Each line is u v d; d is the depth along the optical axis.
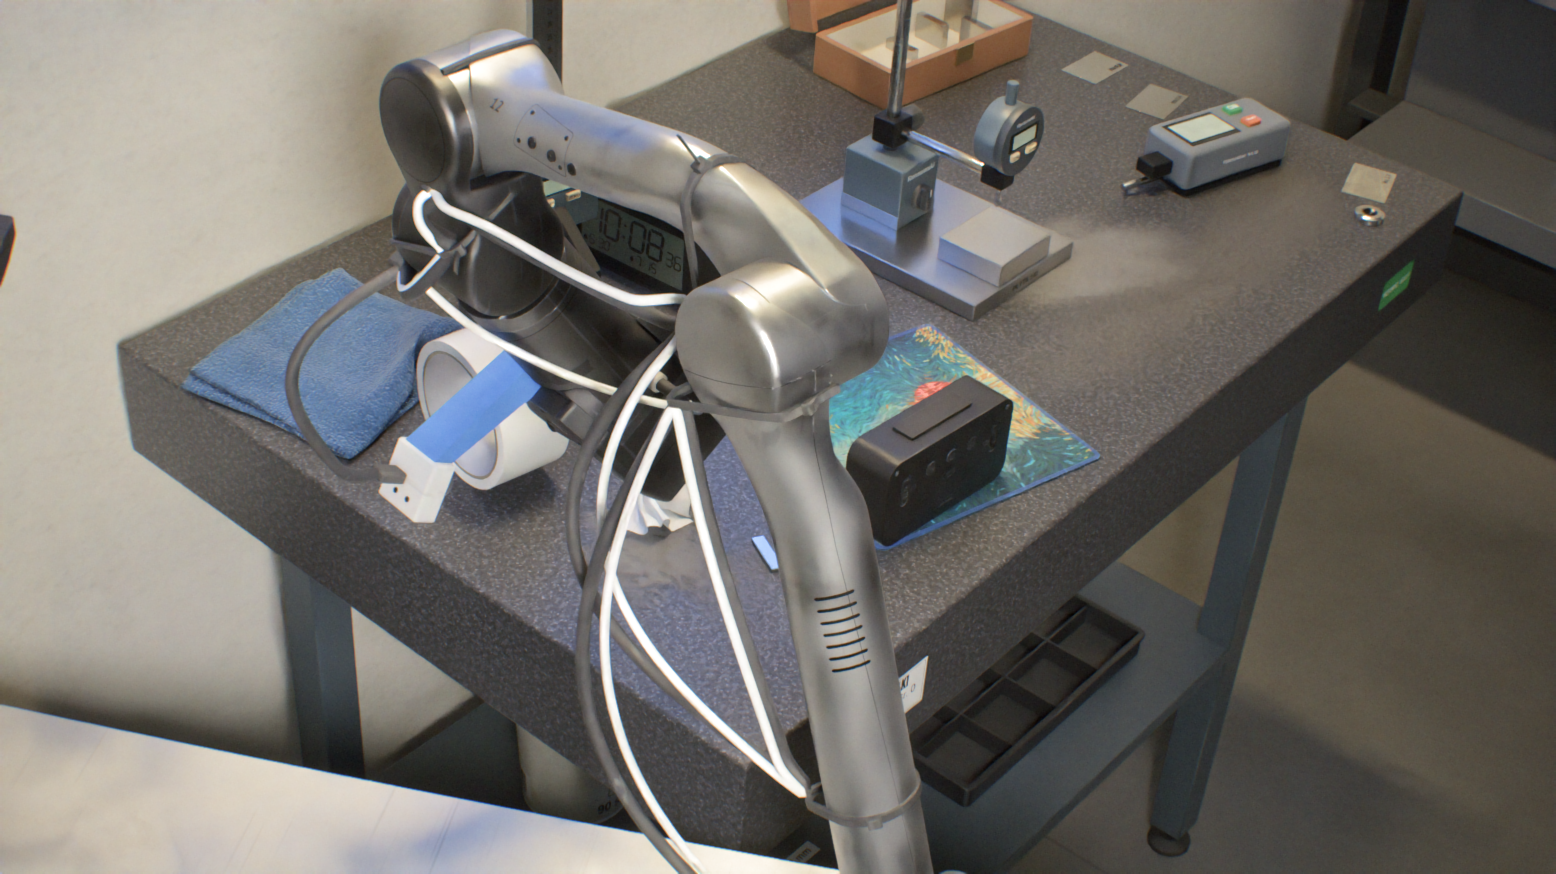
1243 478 2.079
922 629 1.394
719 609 1.396
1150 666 2.160
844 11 2.128
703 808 1.331
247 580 1.889
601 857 1.256
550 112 0.991
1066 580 1.553
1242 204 1.865
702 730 1.306
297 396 1.105
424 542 1.433
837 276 0.921
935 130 1.938
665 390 1.182
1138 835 2.404
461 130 1.018
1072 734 2.075
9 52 1.451
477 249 1.055
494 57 1.034
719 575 0.989
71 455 1.660
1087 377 1.635
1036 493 1.515
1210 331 1.697
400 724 2.167
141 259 1.631
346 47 1.703
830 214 1.776
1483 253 3.087
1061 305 1.714
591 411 1.184
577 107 0.987
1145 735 2.094
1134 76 2.052
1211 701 2.235
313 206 1.753
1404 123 2.972
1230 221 1.839
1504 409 3.132
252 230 1.711
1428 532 2.882
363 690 2.093
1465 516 2.916
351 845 1.251
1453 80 2.963
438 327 1.581
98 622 1.763
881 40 2.055
